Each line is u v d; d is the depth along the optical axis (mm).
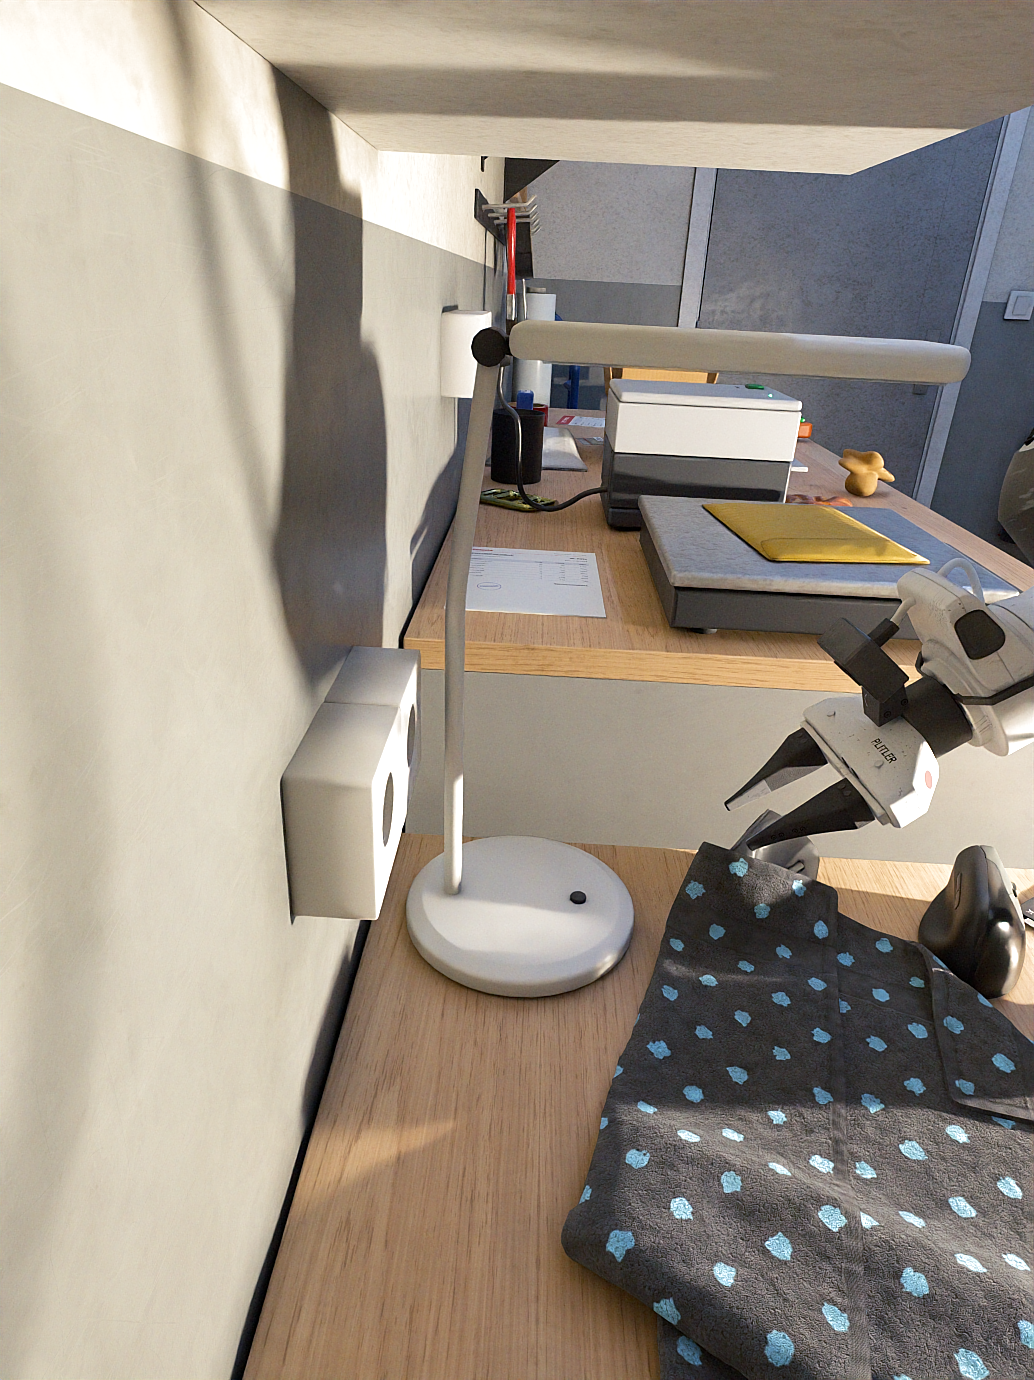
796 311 2914
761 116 373
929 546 831
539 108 380
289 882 420
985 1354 374
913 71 290
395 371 636
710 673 726
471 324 891
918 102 333
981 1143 488
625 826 795
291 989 435
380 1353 382
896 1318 385
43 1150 208
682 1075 516
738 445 1023
